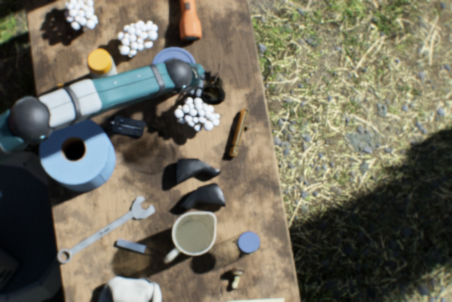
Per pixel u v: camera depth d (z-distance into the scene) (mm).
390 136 3298
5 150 1896
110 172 2342
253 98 2428
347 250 3225
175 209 2376
